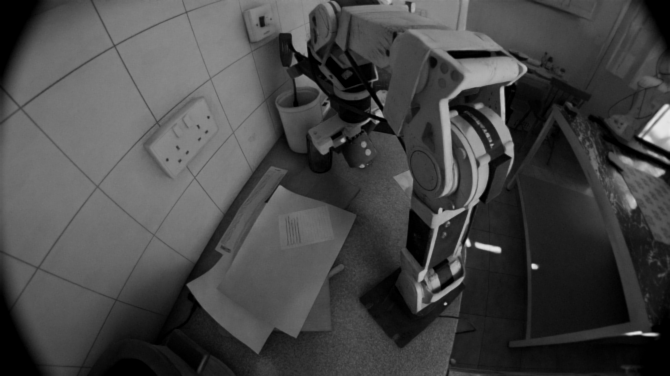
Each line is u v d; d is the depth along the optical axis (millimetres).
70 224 171
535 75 1483
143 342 188
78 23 122
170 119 318
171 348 222
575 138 740
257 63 509
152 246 326
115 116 219
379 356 320
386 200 534
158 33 238
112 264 240
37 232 126
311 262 433
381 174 586
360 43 176
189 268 428
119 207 253
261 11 417
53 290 140
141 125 269
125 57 203
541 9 1299
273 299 383
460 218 210
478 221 1439
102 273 220
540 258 972
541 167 1708
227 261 452
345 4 187
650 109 487
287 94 606
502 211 1463
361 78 189
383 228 488
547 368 711
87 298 189
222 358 316
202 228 461
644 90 473
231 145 509
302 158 646
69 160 163
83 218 191
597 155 644
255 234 485
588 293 753
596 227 998
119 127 231
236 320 353
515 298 1045
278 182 594
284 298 382
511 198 1526
